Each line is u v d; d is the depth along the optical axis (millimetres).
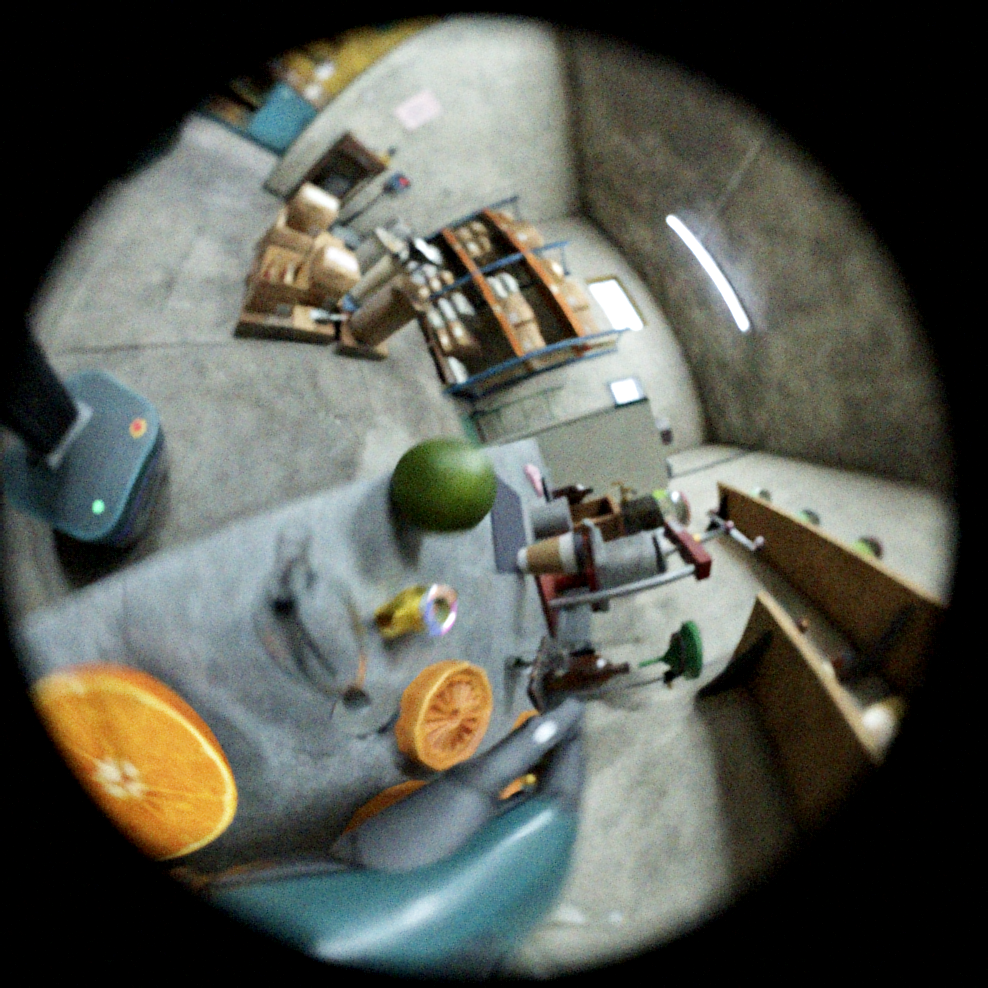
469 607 218
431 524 139
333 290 703
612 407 952
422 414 1780
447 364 2096
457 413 2386
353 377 1163
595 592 421
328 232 776
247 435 567
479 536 277
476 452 147
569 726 57
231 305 342
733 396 1000
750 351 533
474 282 2197
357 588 120
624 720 238
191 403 306
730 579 367
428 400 1914
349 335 1016
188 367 253
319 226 355
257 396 602
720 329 740
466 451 141
